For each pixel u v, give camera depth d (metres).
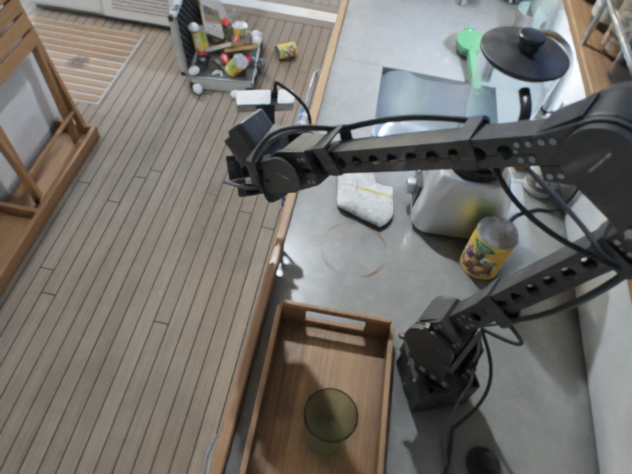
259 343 0.883
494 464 0.762
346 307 0.938
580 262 0.514
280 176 0.709
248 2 3.223
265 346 0.880
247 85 2.657
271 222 2.208
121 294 1.947
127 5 2.848
